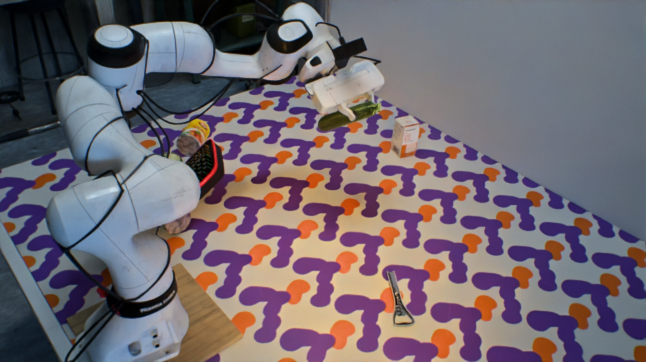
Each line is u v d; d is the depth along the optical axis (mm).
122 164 948
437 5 1708
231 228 1420
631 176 1432
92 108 982
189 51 1177
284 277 1290
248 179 1598
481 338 1178
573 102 1481
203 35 1201
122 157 946
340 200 1542
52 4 2978
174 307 1078
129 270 960
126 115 1149
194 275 1279
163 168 942
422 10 1760
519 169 1696
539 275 1344
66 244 872
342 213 1495
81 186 888
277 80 1369
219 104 1953
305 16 1316
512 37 1550
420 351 1142
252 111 1926
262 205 1504
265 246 1372
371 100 1332
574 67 1444
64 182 1537
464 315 1227
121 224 893
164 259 1005
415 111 1947
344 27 2073
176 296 1092
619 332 1212
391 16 1871
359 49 1248
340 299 1245
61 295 1208
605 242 1459
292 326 1175
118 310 1005
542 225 1502
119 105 1113
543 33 1475
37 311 1172
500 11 1550
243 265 1314
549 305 1266
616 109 1399
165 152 1687
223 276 1282
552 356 1150
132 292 997
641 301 1292
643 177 1409
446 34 1722
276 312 1204
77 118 971
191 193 953
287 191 1561
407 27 1834
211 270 1295
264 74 1354
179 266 1282
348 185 1601
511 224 1498
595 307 1268
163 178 928
